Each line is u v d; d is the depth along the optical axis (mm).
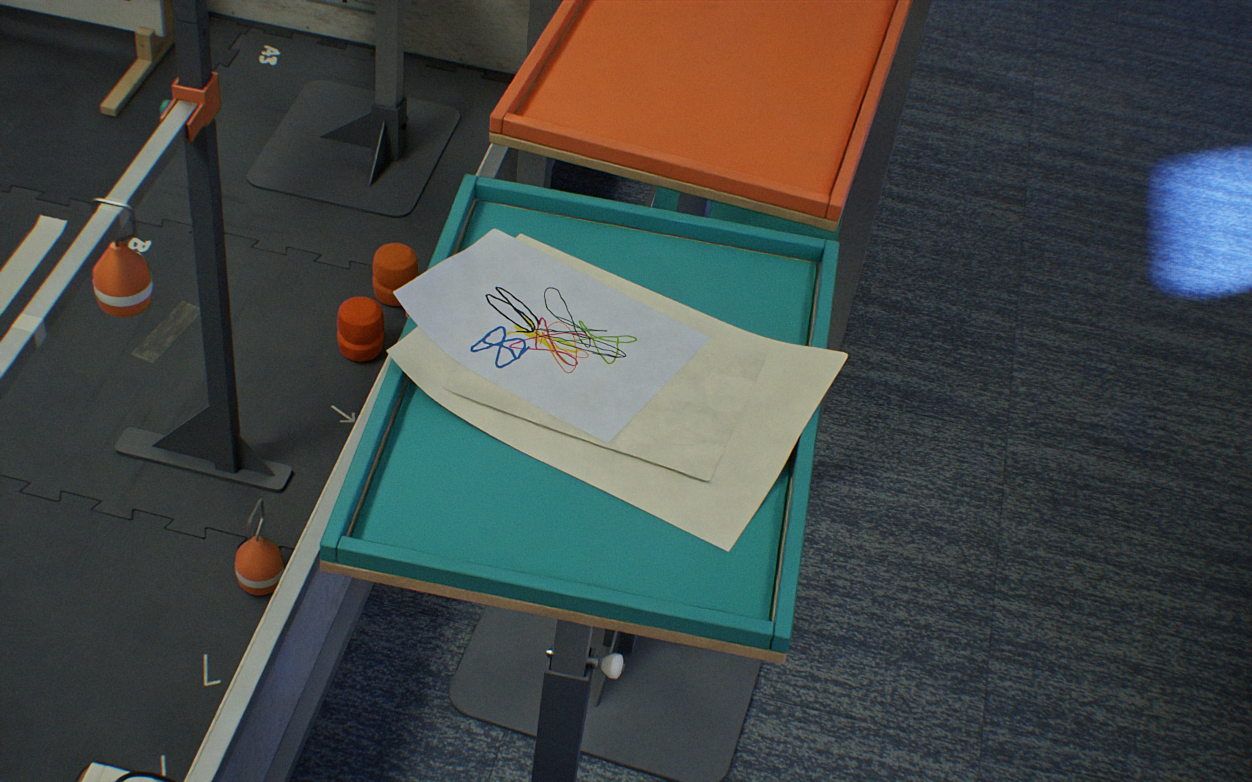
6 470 2385
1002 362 2755
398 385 1237
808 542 2438
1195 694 2301
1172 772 2204
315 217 2847
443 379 1258
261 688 1841
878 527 2471
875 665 2290
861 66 1621
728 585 1148
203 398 2521
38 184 2846
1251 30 3605
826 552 2428
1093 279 2933
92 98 3033
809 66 1613
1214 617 2403
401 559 1120
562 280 1353
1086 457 2615
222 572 2291
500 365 1277
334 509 1145
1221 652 2358
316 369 2587
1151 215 3084
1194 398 2735
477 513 1174
